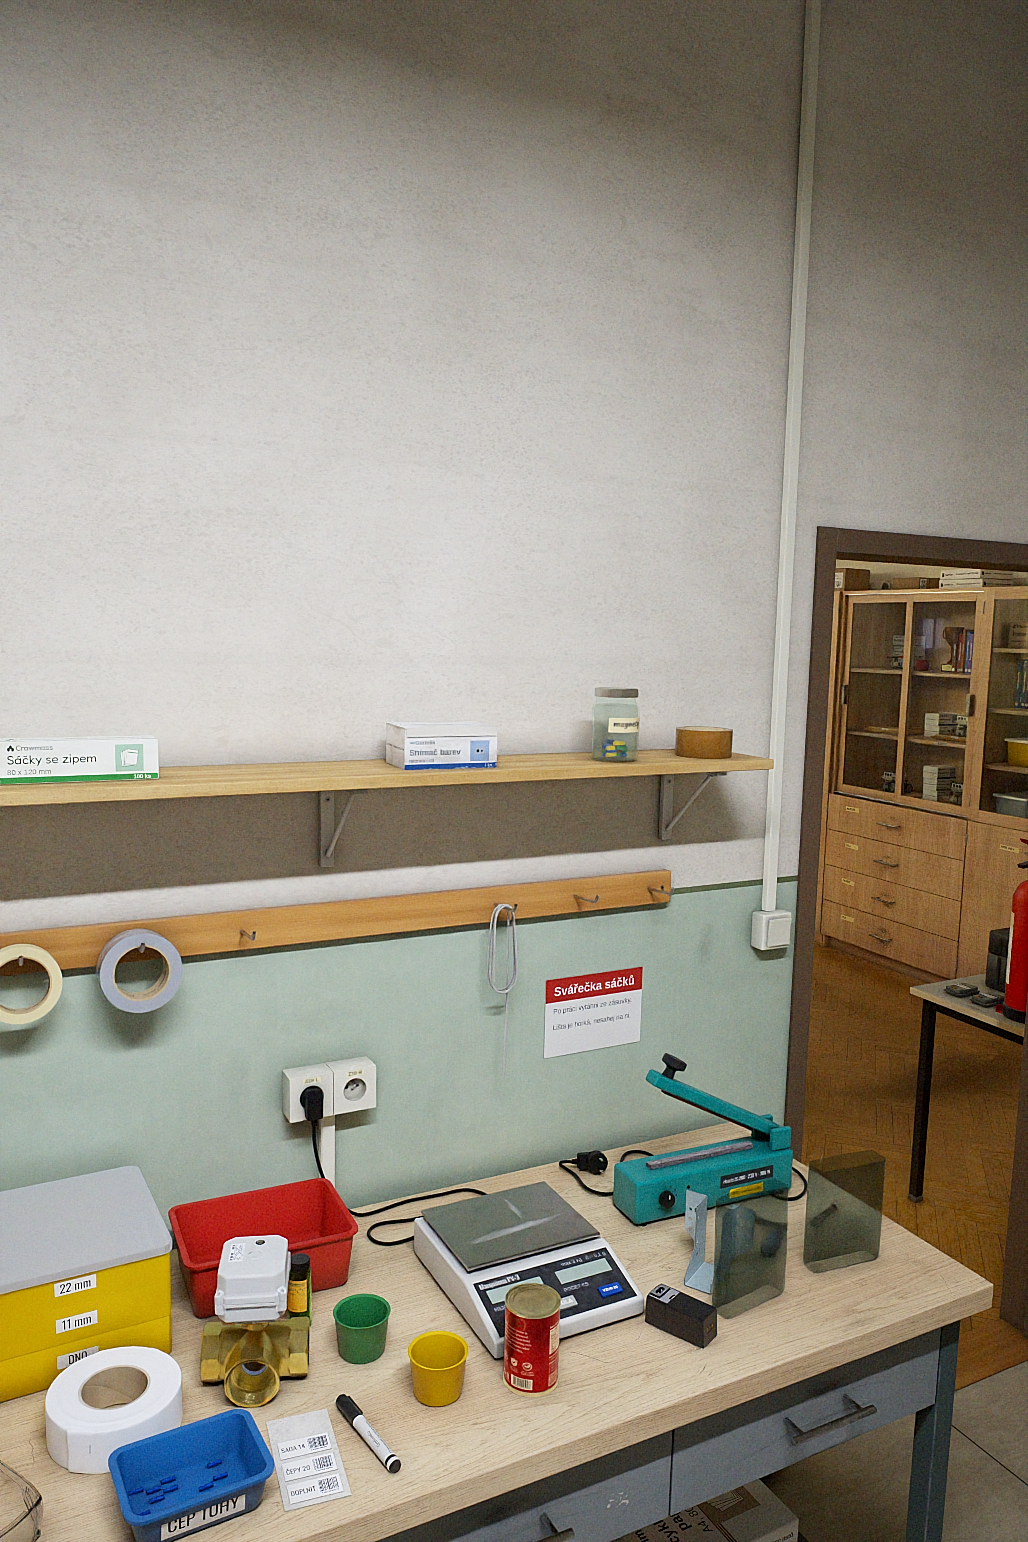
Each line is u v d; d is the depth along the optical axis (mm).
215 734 1682
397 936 1863
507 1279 1568
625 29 1853
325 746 1764
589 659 1970
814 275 2096
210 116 1572
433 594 1818
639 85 1878
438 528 1808
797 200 2053
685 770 1850
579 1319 1529
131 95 1521
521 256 1817
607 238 1885
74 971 1629
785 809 2223
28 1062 1614
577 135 1836
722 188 1979
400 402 1752
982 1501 2356
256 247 1623
